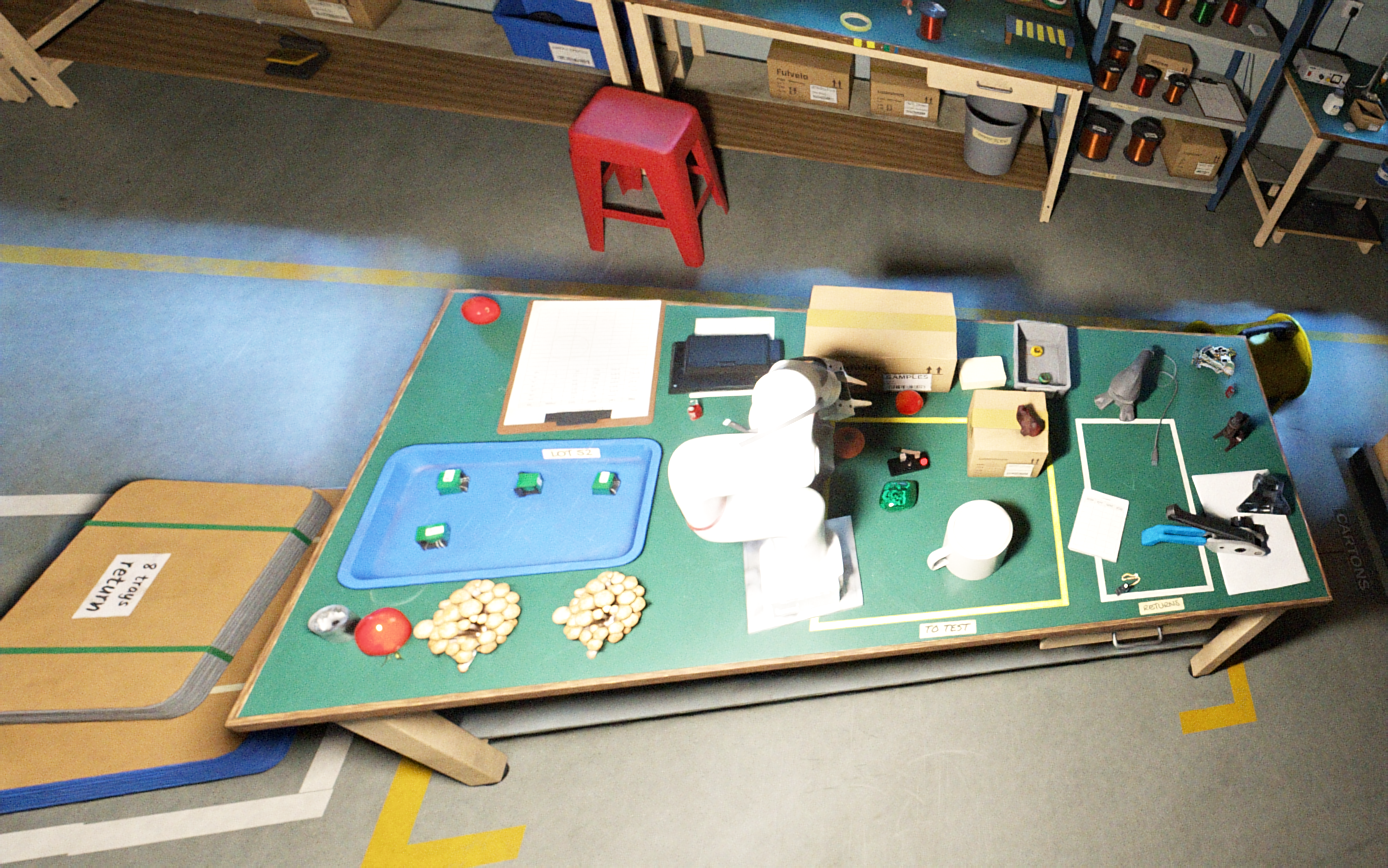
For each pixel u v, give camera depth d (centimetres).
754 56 307.7
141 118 215.3
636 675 114.3
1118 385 171.4
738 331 157.3
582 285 230.7
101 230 193.4
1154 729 207.4
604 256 239.7
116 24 217.7
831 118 300.8
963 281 287.0
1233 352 204.6
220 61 222.0
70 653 126.5
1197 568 160.3
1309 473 287.4
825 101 301.6
